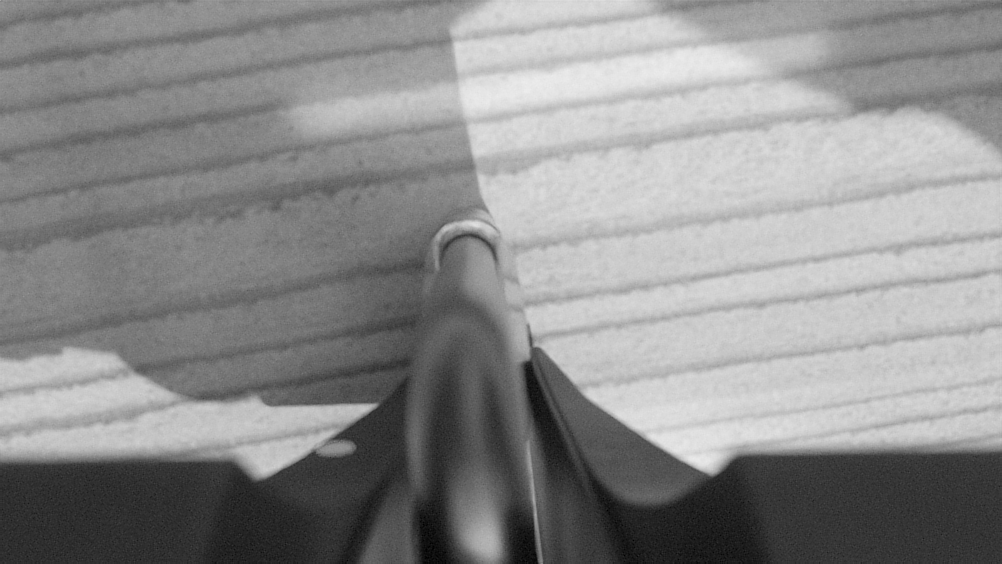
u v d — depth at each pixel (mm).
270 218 166
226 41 160
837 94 168
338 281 169
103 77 160
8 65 159
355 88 163
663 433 178
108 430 171
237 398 171
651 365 175
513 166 167
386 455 87
